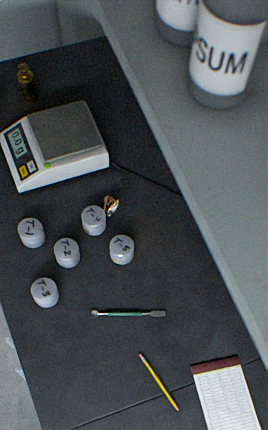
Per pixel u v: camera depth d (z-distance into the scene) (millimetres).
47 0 1833
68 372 943
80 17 1580
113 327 977
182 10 584
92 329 973
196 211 574
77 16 1613
